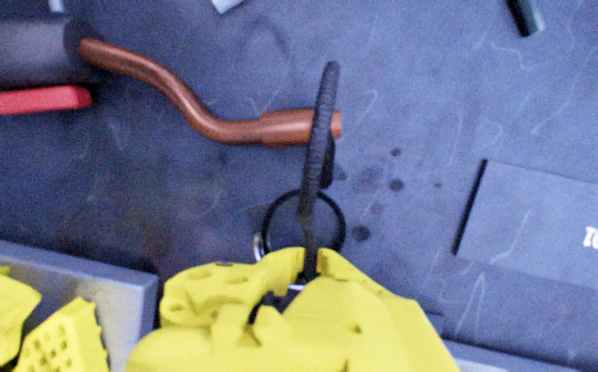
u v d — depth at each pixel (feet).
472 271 0.565
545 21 0.490
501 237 0.538
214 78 0.544
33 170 0.598
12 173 0.603
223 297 0.207
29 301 0.449
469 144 0.529
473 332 0.584
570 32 0.490
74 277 0.547
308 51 0.524
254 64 0.534
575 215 0.522
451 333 0.588
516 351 0.584
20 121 0.584
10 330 0.474
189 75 0.546
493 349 0.587
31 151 0.592
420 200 0.551
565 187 0.516
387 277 0.579
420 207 0.553
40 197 0.607
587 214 0.521
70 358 0.521
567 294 0.559
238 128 0.498
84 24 0.489
